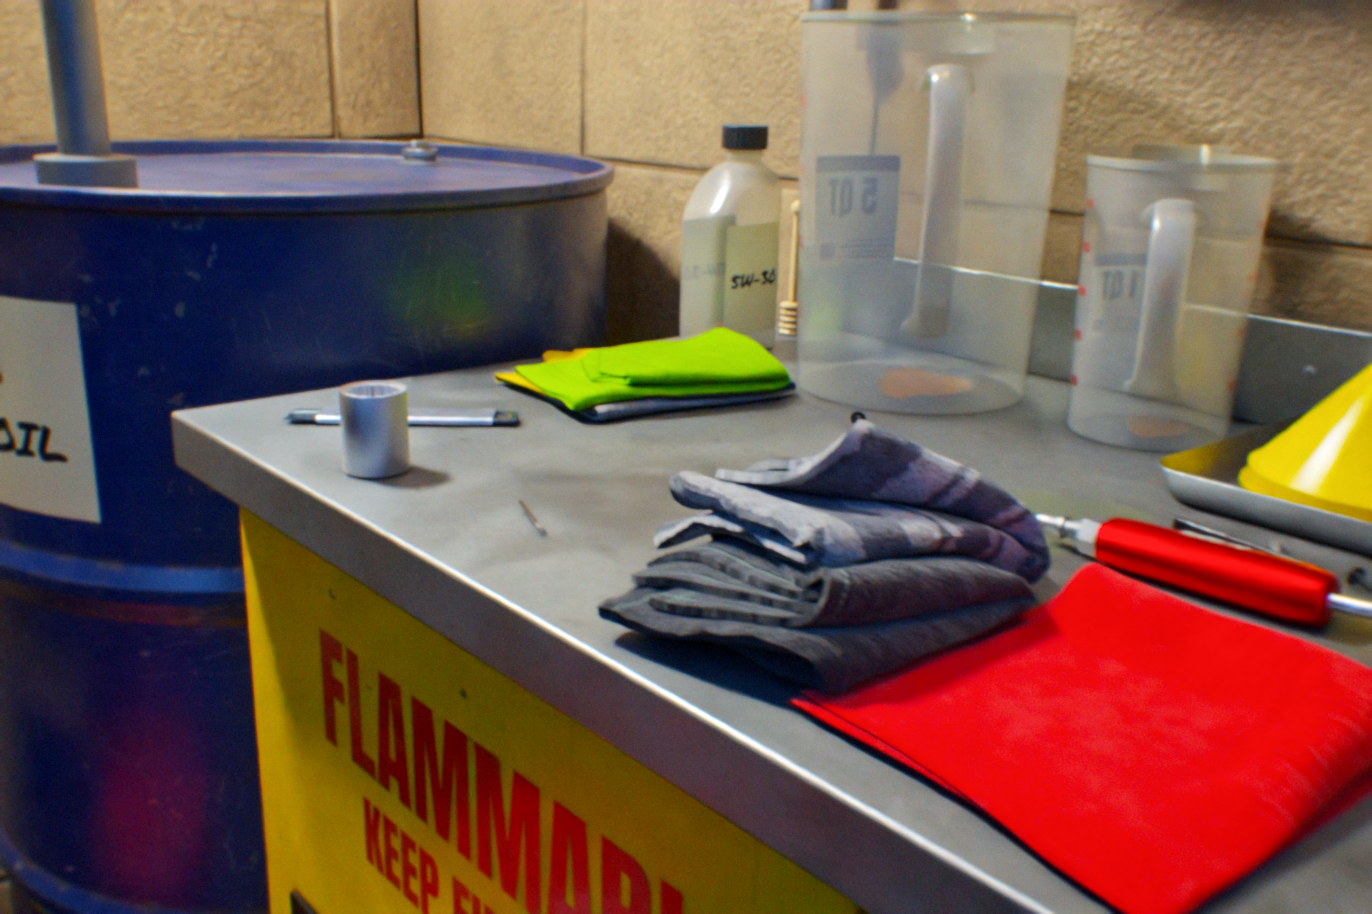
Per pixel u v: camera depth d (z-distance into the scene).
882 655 0.469
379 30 1.563
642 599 0.519
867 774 0.425
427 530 0.632
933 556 0.526
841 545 0.498
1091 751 0.431
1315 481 0.669
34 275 0.919
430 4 1.563
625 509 0.664
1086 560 0.614
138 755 1.015
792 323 1.102
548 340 1.060
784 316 1.103
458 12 1.520
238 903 1.047
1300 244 0.838
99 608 0.979
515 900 0.660
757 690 0.480
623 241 1.361
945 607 0.501
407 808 0.741
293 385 0.936
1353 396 0.682
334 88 1.546
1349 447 0.667
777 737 0.447
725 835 0.519
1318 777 0.407
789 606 0.491
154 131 1.424
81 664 1.005
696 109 1.241
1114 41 0.908
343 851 0.824
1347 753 0.418
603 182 1.108
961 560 0.518
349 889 0.827
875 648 0.469
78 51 0.922
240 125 1.482
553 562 0.596
